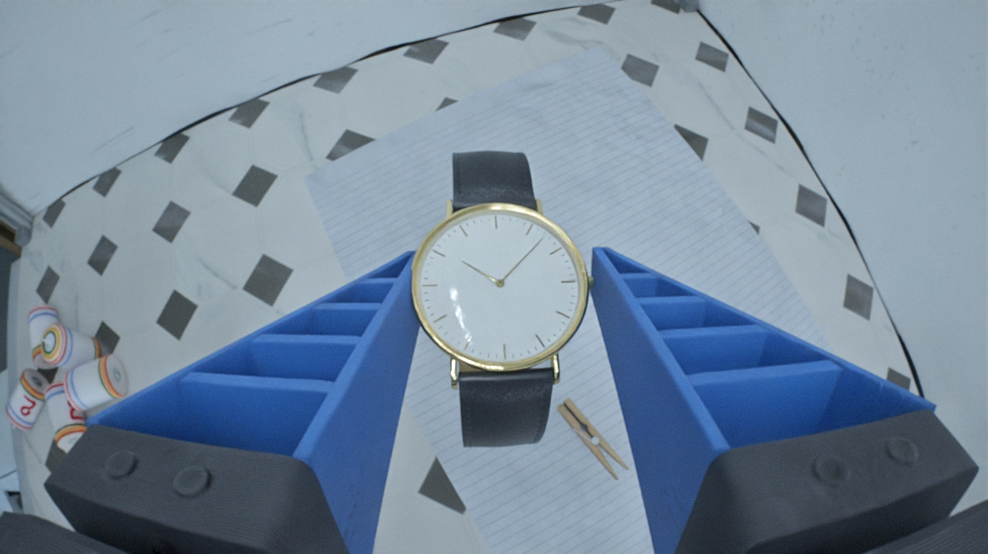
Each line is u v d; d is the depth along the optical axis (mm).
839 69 352
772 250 400
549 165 428
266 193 422
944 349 313
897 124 306
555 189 420
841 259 396
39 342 328
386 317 81
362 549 58
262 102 463
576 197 417
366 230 407
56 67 293
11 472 658
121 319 377
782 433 62
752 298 383
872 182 361
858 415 55
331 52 452
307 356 73
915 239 322
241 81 437
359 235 405
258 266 396
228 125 453
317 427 50
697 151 436
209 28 361
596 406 355
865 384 54
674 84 466
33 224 419
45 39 260
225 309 382
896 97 295
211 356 66
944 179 274
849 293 384
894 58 282
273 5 376
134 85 371
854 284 387
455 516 326
